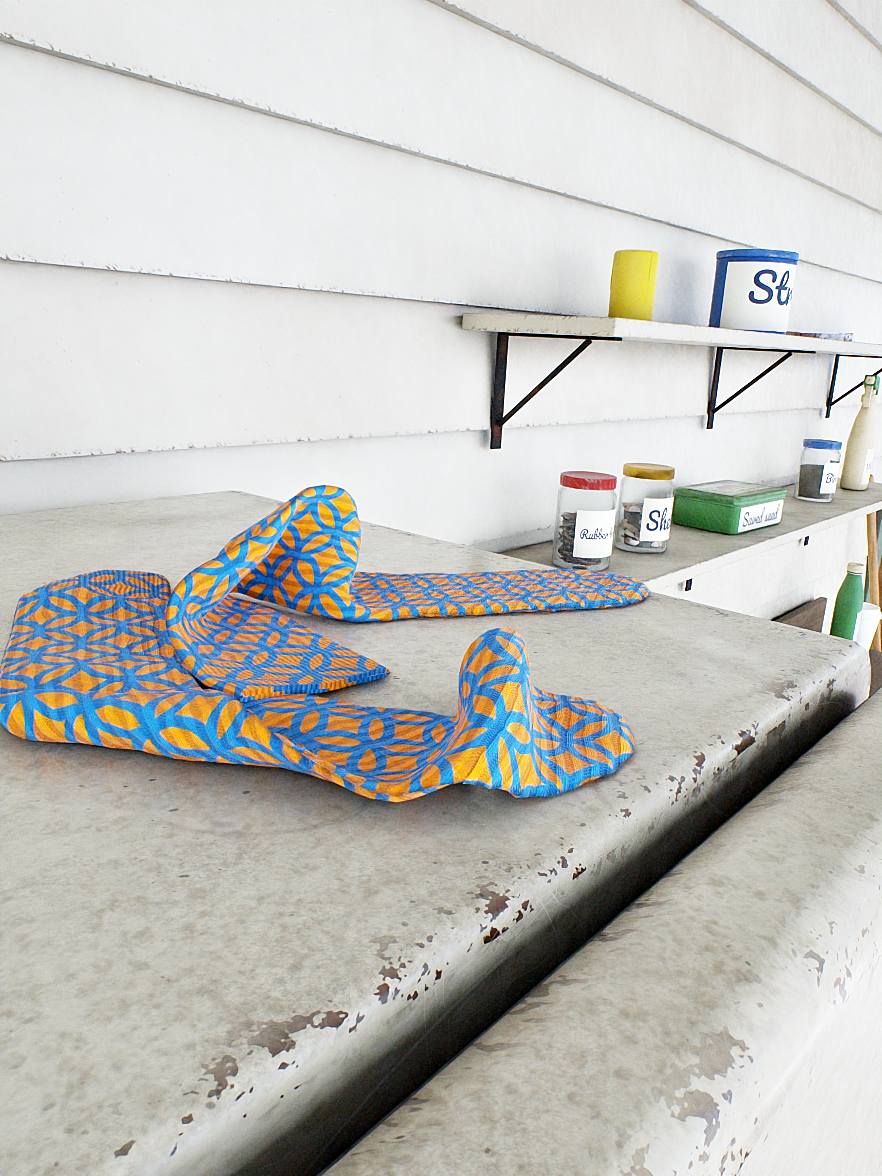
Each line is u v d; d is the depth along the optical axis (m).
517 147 1.062
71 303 0.711
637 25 1.198
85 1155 0.152
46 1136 0.155
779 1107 0.197
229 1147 0.166
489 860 0.245
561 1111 0.171
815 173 1.735
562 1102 0.173
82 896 0.220
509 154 1.053
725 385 1.646
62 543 0.565
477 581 0.510
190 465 0.828
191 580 0.391
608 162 1.212
